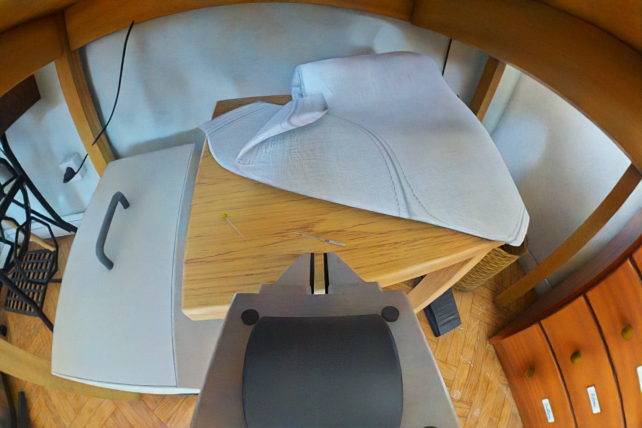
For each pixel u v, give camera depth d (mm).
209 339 313
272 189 193
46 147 314
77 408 202
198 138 530
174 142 512
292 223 172
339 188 187
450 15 281
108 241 255
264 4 343
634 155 83
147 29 287
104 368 143
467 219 186
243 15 349
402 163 212
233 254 148
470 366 478
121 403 285
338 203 192
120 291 213
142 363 167
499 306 595
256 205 179
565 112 463
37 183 353
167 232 287
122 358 161
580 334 239
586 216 446
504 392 410
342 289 96
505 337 456
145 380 155
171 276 246
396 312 69
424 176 207
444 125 235
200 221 162
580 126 420
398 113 272
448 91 274
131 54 308
